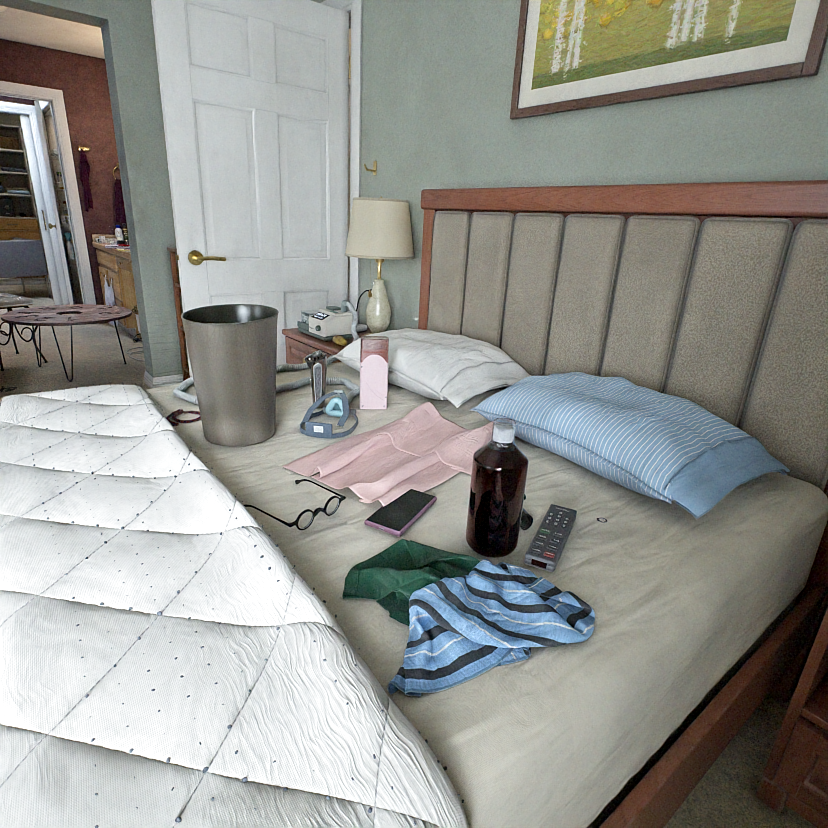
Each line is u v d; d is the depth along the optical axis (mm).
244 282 2492
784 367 1234
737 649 988
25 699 547
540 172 1794
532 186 1829
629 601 785
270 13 2222
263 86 2290
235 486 1061
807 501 1127
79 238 5226
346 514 980
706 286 1341
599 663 675
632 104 1516
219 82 2181
